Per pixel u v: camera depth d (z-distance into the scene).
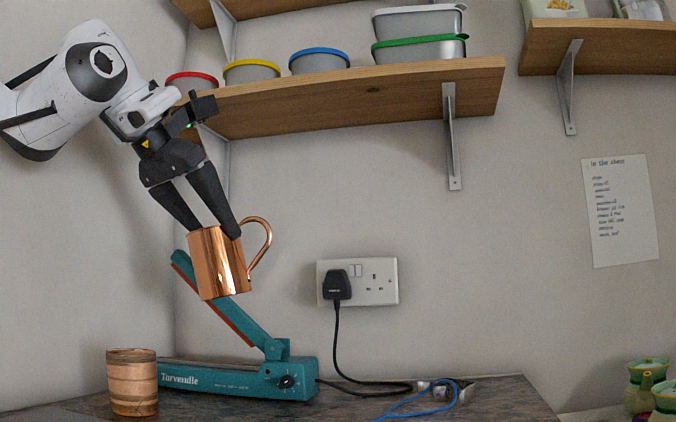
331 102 0.782
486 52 0.879
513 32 0.873
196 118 0.646
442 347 0.807
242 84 0.732
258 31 1.003
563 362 0.751
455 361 0.798
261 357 0.877
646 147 0.775
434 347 0.811
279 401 0.678
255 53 0.993
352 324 0.850
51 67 0.451
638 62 0.741
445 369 0.799
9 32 0.504
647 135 0.778
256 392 0.684
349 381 0.824
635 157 0.777
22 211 0.545
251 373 0.697
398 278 0.839
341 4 0.968
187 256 0.792
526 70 0.822
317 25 0.972
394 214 0.868
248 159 0.952
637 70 0.776
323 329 0.861
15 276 0.520
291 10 0.987
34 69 0.484
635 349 0.719
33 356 0.529
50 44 0.596
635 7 0.658
